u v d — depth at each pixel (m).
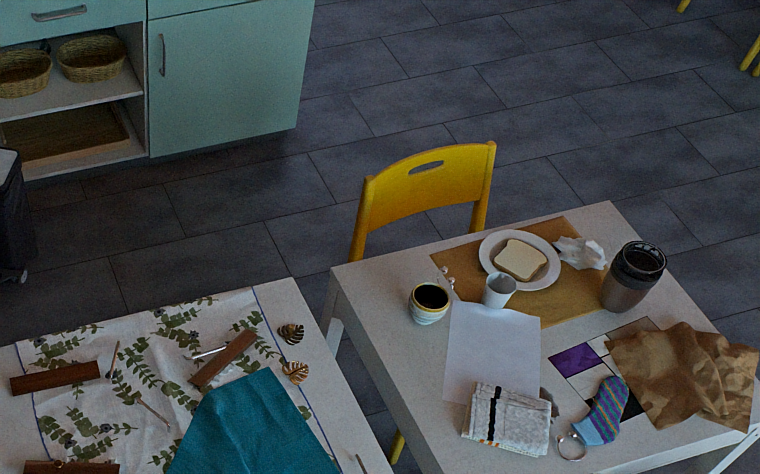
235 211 3.375
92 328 2.108
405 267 2.228
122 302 3.121
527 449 1.908
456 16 4.086
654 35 4.015
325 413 1.983
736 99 3.766
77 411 1.980
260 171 3.499
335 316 2.291
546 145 3.595
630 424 1.972
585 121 3.680
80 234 3.303
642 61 3.908
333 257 3.247
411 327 2.121
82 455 1.917
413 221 3.351
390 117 3.686
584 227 2.310
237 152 3.560
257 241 3.289
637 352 2.063
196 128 3.351
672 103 3.748
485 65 3.884
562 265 2.234
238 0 2.961
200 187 3.447
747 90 3.800
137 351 2.075
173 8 2.910
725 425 1.969
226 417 1.973
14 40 2.827
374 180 2.373
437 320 2.091
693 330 2.113
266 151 3.564
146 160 3.491
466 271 2.221
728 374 2.030
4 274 3.102
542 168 3.519
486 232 2.297
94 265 3.217
